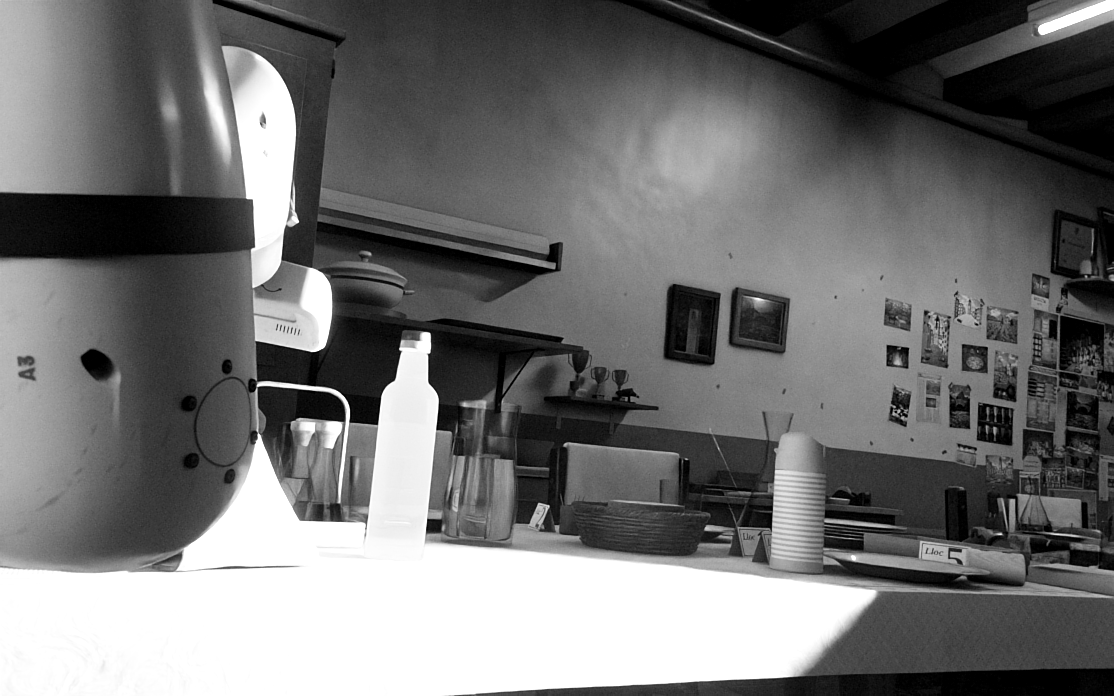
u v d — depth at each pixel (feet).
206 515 1.269
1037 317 17.140
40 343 1.108
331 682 2.771
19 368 1.109
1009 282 16.810
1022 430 16.752
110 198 1.111
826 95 14.773
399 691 2.872
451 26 11.539
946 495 14.178
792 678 6.795
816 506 4.420
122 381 1.146
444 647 2.954
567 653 3.179
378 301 9.882
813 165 14.556
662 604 3.388
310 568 3.161
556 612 3.167
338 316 9.516
